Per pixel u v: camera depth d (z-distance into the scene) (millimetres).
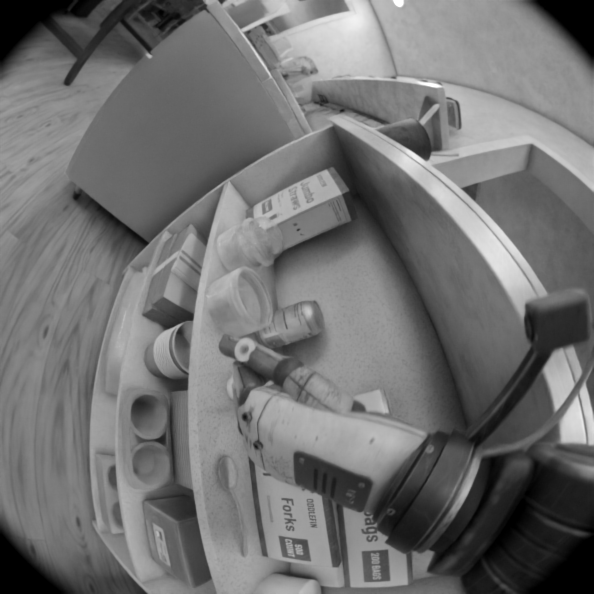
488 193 1269
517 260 105
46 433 211
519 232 1059
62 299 411
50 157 326
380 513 50
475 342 175
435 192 171
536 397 72
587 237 381
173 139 440
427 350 315
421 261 291
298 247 579
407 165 207
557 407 51
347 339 397
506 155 405
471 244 135
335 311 437
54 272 392
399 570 77
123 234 730
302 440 81
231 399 253
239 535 136
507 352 113
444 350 300
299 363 120
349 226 530
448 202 159
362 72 1381
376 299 406
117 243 691
